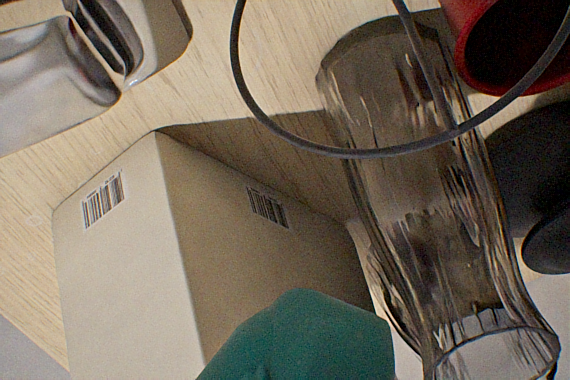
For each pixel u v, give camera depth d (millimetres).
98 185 690
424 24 659
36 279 768
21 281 766
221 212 679
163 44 616
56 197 706
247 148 711
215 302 621
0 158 614
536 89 599
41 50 557
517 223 783
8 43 555
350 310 137
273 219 723
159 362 604
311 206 775
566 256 753
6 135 591
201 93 662
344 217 794
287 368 130
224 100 671
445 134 466
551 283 924
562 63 601
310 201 770
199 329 596
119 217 666
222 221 674
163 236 636
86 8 575
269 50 647
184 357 593
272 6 621
